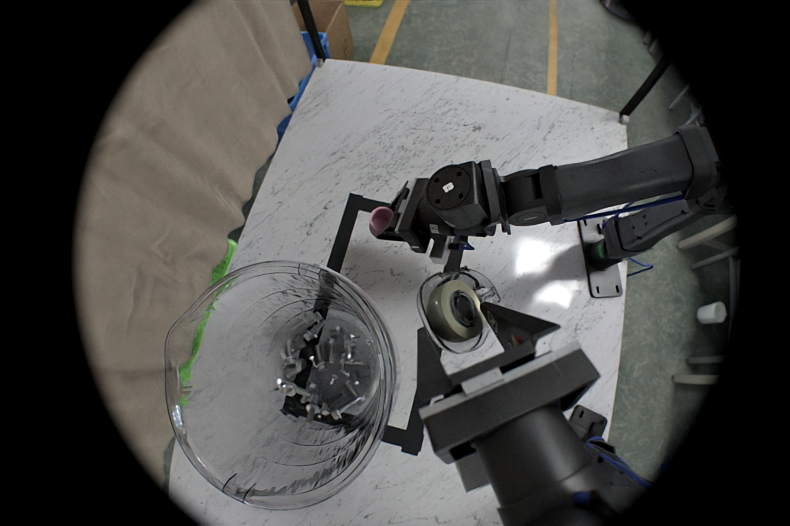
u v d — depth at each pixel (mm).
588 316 602
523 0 2075
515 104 751
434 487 531
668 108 1757
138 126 390
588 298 612
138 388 476
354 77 798
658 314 1413
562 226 657
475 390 153
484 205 342
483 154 714
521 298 619
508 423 147
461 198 327
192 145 498
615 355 578
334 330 603
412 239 436
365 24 2043
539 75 1846
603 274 614
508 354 161
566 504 114
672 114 1744
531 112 743
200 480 542
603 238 588
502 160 707
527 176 357
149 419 506
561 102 749
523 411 144
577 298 613
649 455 1230
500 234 658
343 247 666
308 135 751
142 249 465
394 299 630
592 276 614
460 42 1950
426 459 545
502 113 745
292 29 672
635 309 1427
